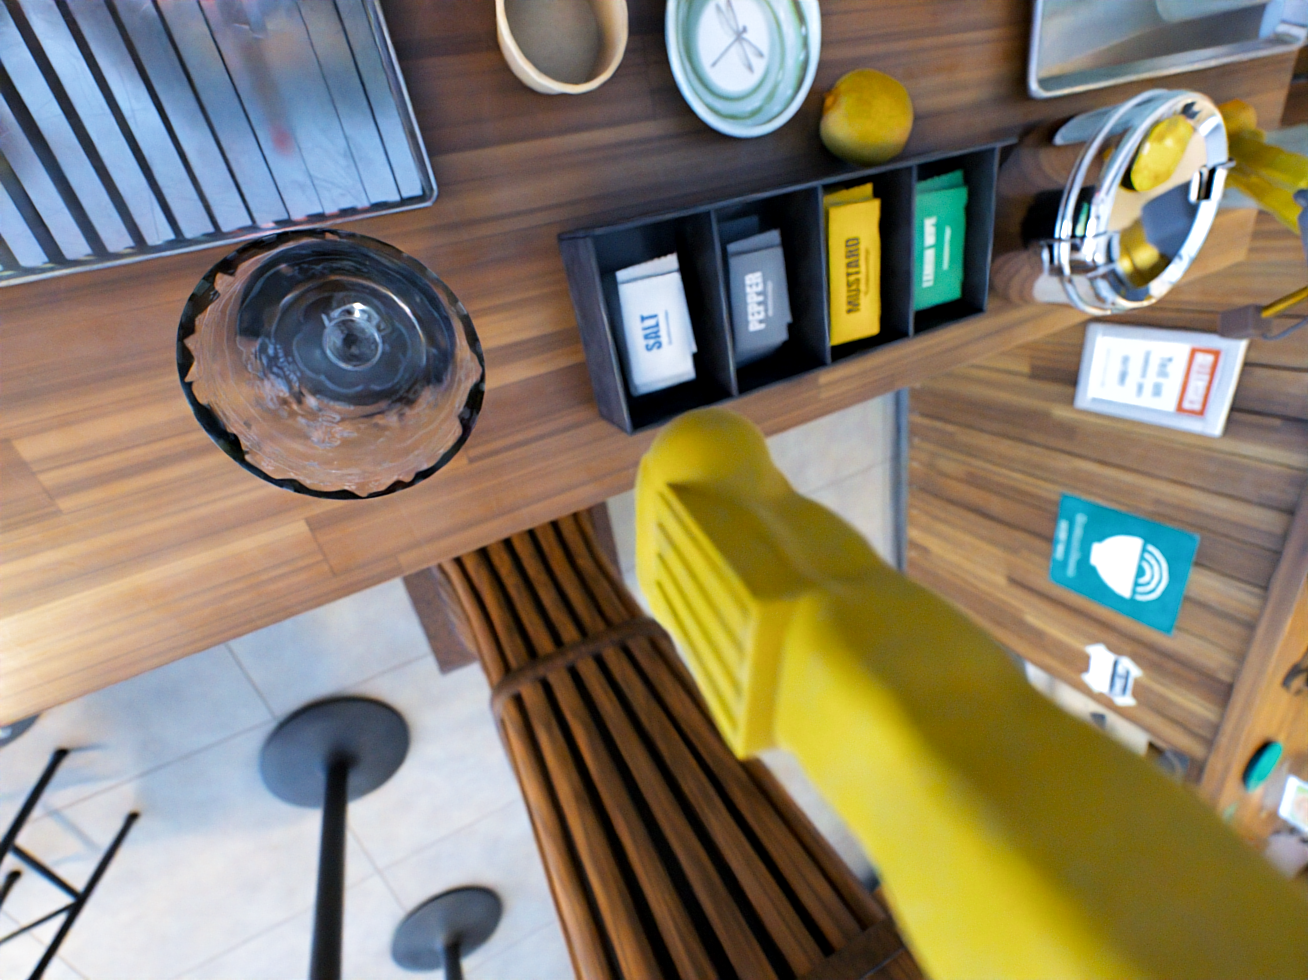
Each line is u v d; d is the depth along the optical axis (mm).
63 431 259
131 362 261
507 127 292
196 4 224
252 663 1224
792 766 2177
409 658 1372
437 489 338
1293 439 949
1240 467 1025
